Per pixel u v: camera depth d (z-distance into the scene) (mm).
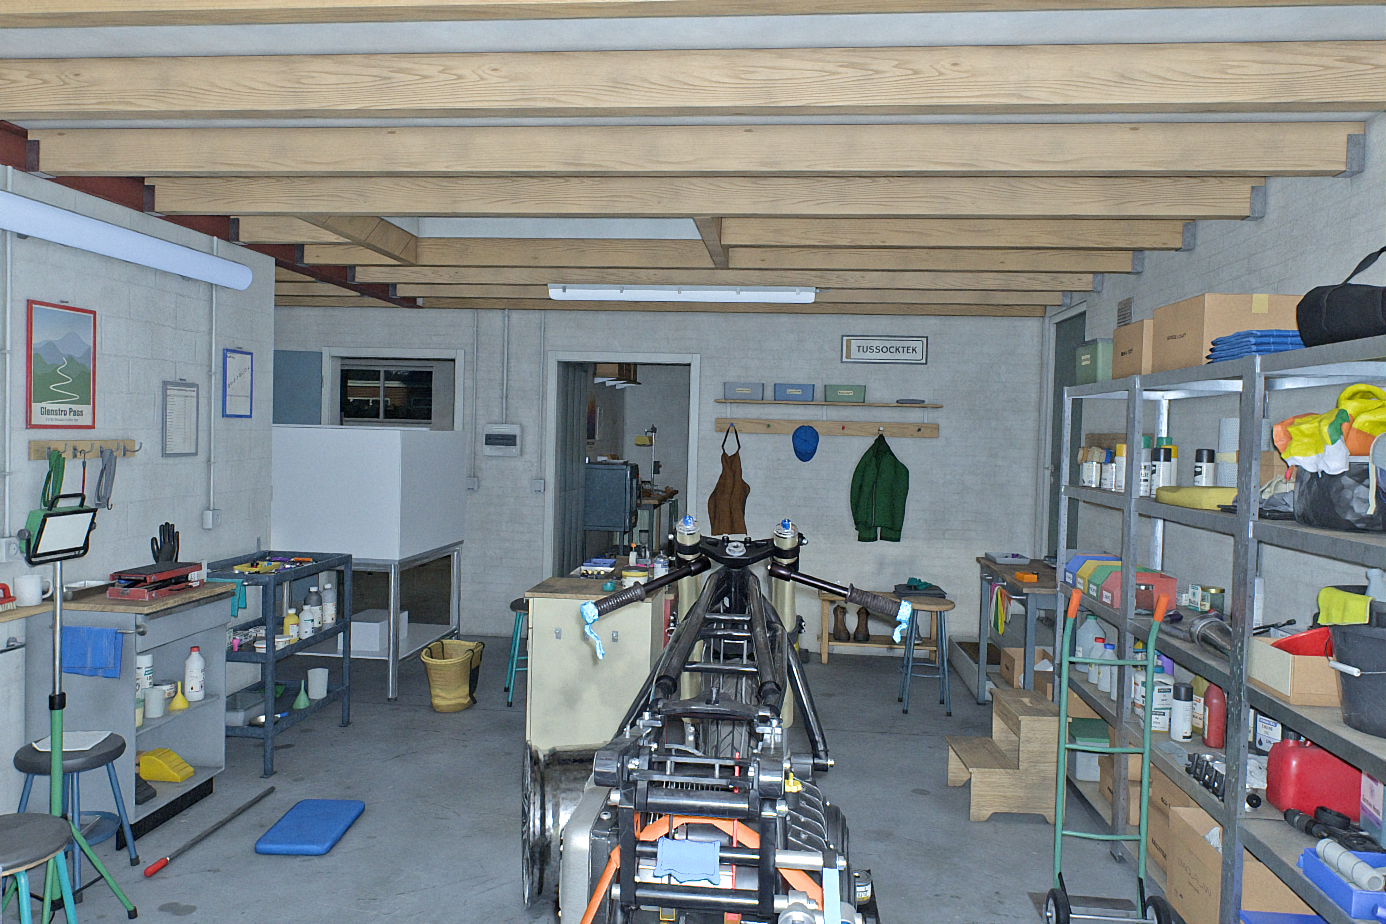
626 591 1974
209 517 4447
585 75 2523
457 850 3489
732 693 2238
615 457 10086
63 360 3559
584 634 3937
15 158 3393
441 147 3200
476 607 7057
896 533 6688
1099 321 5368
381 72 2580
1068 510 6008
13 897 3064
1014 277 5387
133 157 3313
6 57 2684
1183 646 3070
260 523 4942
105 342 3787
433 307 6964
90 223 3503
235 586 3926
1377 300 2205
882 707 5474
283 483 5350
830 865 1247
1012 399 6626
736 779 1156
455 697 5147
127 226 3892
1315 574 3105
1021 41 2391
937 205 3634
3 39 2555
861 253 4866
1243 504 2640
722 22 2327
